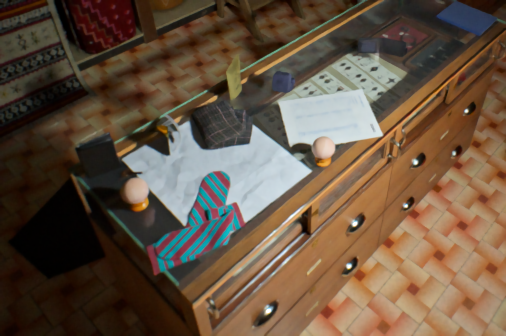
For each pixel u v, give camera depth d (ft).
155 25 10.386
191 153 4.518
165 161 4.425
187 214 4.013
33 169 7.632
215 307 3.719
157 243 3.776
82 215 7.002
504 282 6.704
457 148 7.530
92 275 6.386
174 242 3.792
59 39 8.671
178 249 3.747
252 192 4.226
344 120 4.993
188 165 4.407
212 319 3.990
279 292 4.626
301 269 4.798
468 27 6.466
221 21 11.197
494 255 7.015
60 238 6.706
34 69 8.499
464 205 7.661
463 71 6.102
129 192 3.846
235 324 4.185
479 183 8.024
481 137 8.855
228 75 4.910
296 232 4.584
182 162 4.429
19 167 7.643
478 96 7.149
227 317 4.017
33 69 8.487
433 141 6.379
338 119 4.999
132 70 9.639
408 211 6.686
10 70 8.217
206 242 3.807
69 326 5.881
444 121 6.355
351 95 5.301
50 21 8.442
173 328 4.476
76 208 7.087
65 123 8.426
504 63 10.677
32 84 8.530
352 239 5.609
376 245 6.511
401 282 6.603
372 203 5.582
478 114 7.666
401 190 6.254
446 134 6.696
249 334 4.522
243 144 4.621
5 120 8.262
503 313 6.367
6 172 7.552
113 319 5.978
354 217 5.319
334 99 5.232
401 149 5.602
